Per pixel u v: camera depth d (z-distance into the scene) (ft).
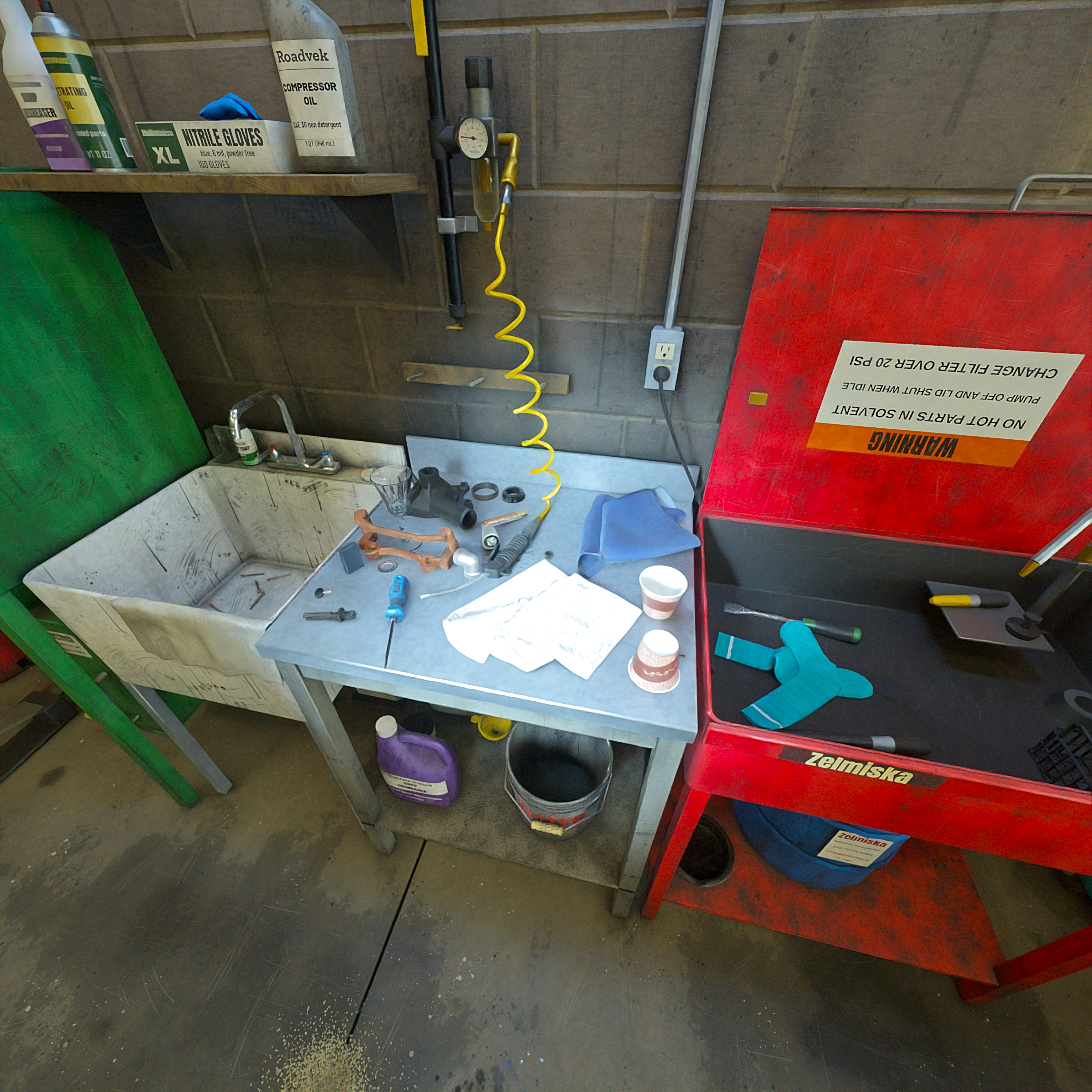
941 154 2.388
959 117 2.301
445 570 3.081
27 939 3.959
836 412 2.987
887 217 2.417
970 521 3.192
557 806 3.421
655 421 3.530
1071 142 2.271
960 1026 3.573
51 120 2.685
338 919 4.070
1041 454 2.874
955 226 2.381
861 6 2.170
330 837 4.568
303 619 2.744
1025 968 3.199
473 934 3.993
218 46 2.761
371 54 2.632
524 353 3.434
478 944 3.942
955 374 2.736
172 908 4.127
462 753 4.519
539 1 2.374
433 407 3.850
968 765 2.740
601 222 2.866
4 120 3.254
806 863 3.637
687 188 2.624
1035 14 2.075
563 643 2.516
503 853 3.861
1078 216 2.268
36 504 3.191
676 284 2.900
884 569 3.517
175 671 3.395
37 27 2.358
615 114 2.563
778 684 3.167
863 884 3.850
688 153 2.553
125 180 2.540
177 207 3.350
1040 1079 3.366
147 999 3.676
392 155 2.891
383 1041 3.503
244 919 4.069
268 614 4.257
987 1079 3.365
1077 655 3.286
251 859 4.421
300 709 3.351
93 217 3.018
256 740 5.339
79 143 2.766
